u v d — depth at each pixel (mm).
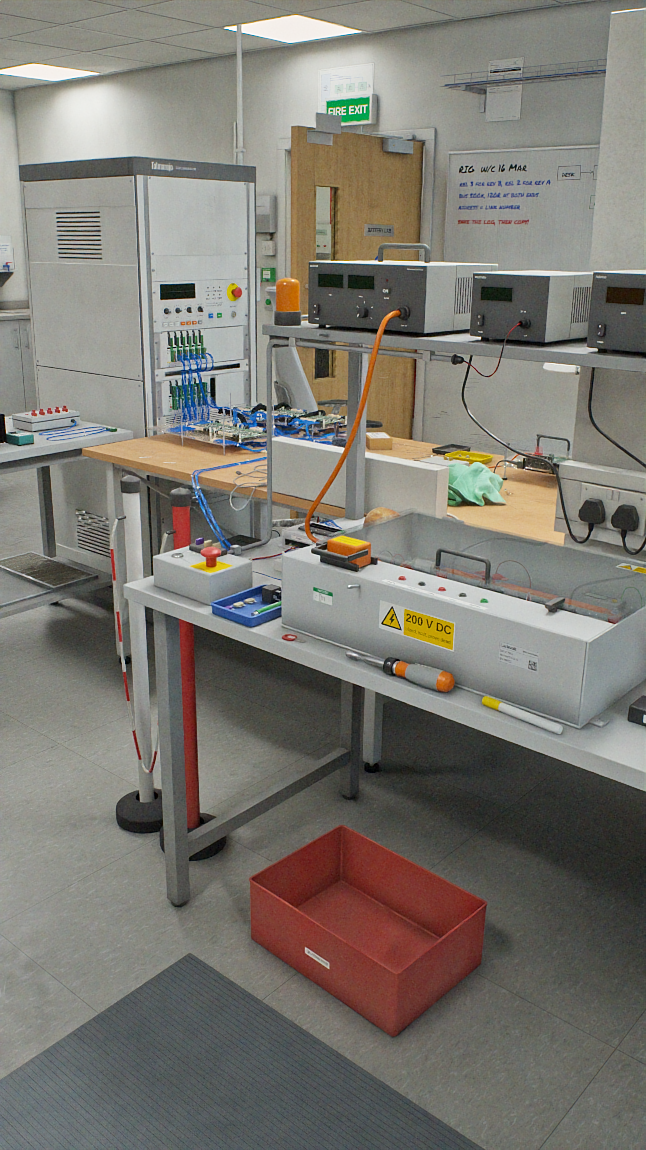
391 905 2278
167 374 3712
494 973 2089
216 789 2780
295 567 1751
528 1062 1859
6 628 3897
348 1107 1753
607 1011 1985
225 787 2791
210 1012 1968
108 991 2024
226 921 2241
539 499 2731
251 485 2842
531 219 5146
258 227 6337
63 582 3663
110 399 3724
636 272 1618
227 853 2491
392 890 2264
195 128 6573
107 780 2818
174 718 2126
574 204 4973
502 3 4752
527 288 1750
